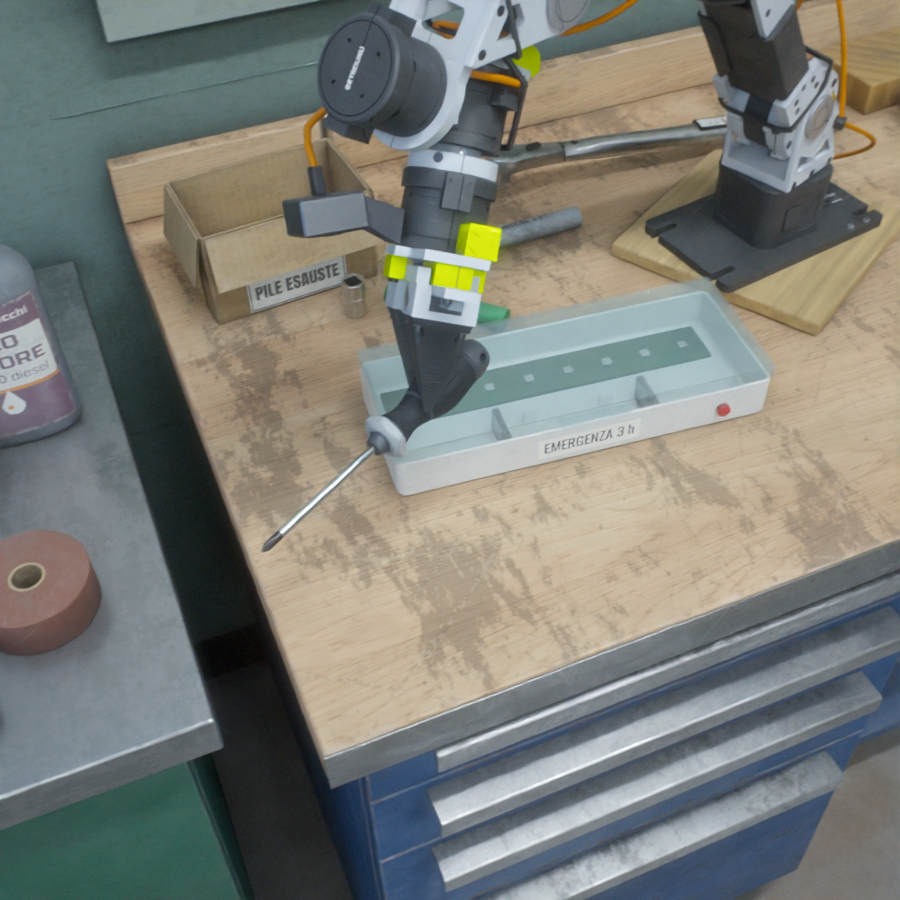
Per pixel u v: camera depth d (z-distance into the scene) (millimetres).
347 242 1066
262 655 1859
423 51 644
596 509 904
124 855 956
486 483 926
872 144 1106
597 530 888
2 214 1172
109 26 1051
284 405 997
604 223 1180
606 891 1254
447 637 821
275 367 1033
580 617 830
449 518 901
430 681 795
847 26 1407
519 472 934
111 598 902
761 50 901
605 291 1100
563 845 1113
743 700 966
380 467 942
